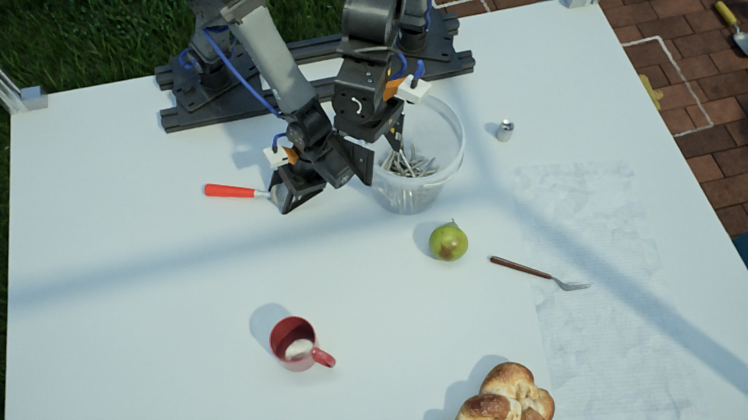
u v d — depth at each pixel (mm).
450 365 1062
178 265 1139
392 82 822
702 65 2279
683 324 1101
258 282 1126
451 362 1064
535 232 1178
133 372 1050
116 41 2293
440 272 1139
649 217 1196
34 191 1205
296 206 1174
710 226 1189
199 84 1259
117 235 1165
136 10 2364
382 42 757
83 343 1071
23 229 1168
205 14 894
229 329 1085
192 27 2248
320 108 964
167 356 1063
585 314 1106
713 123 2163
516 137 1277
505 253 1158
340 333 1084
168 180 1220
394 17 784
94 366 1054
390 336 1083
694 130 2149
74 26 2322
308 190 1111
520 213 1196
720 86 2236
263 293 1116
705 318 1106
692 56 2300
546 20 1424
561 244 1167
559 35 1404
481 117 1299
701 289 1131
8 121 2089
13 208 1187
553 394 1042
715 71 2267
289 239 1165
